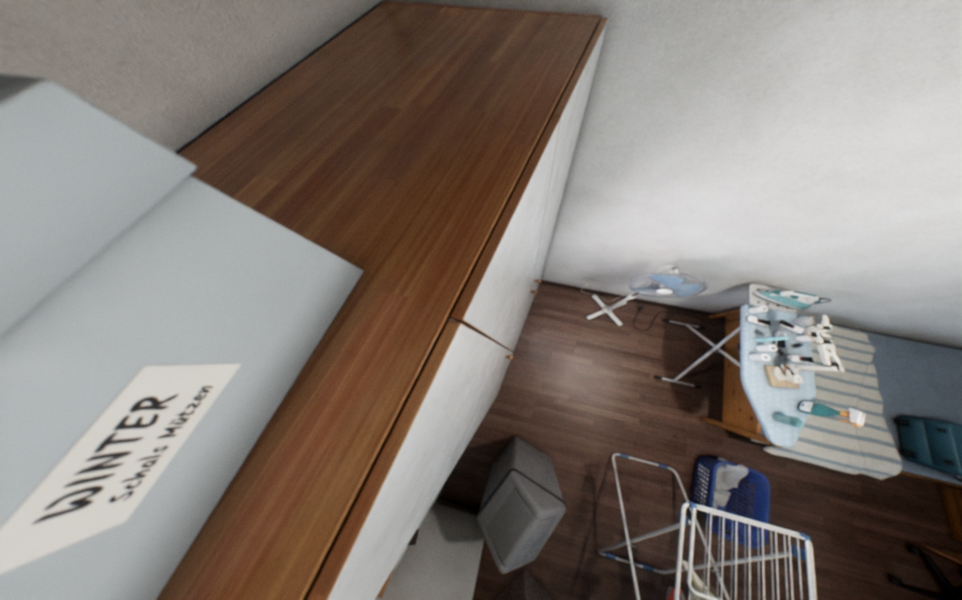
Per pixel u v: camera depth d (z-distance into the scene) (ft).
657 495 5.798
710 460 5.717
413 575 3.870
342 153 1.210
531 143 1.206
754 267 4.551
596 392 6.749
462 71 1.493
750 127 2.311
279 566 0.594
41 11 0.877
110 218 0.363
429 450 1.058
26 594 0.396
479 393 2.174
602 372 6.960
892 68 1.743
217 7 1.234
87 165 0.335
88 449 0.414
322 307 0.792
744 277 4.979
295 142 1.254
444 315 0.848
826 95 1.966
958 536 5.310
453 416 1.330
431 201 1.066
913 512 5.559
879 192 2.638
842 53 1.728
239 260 0.544
